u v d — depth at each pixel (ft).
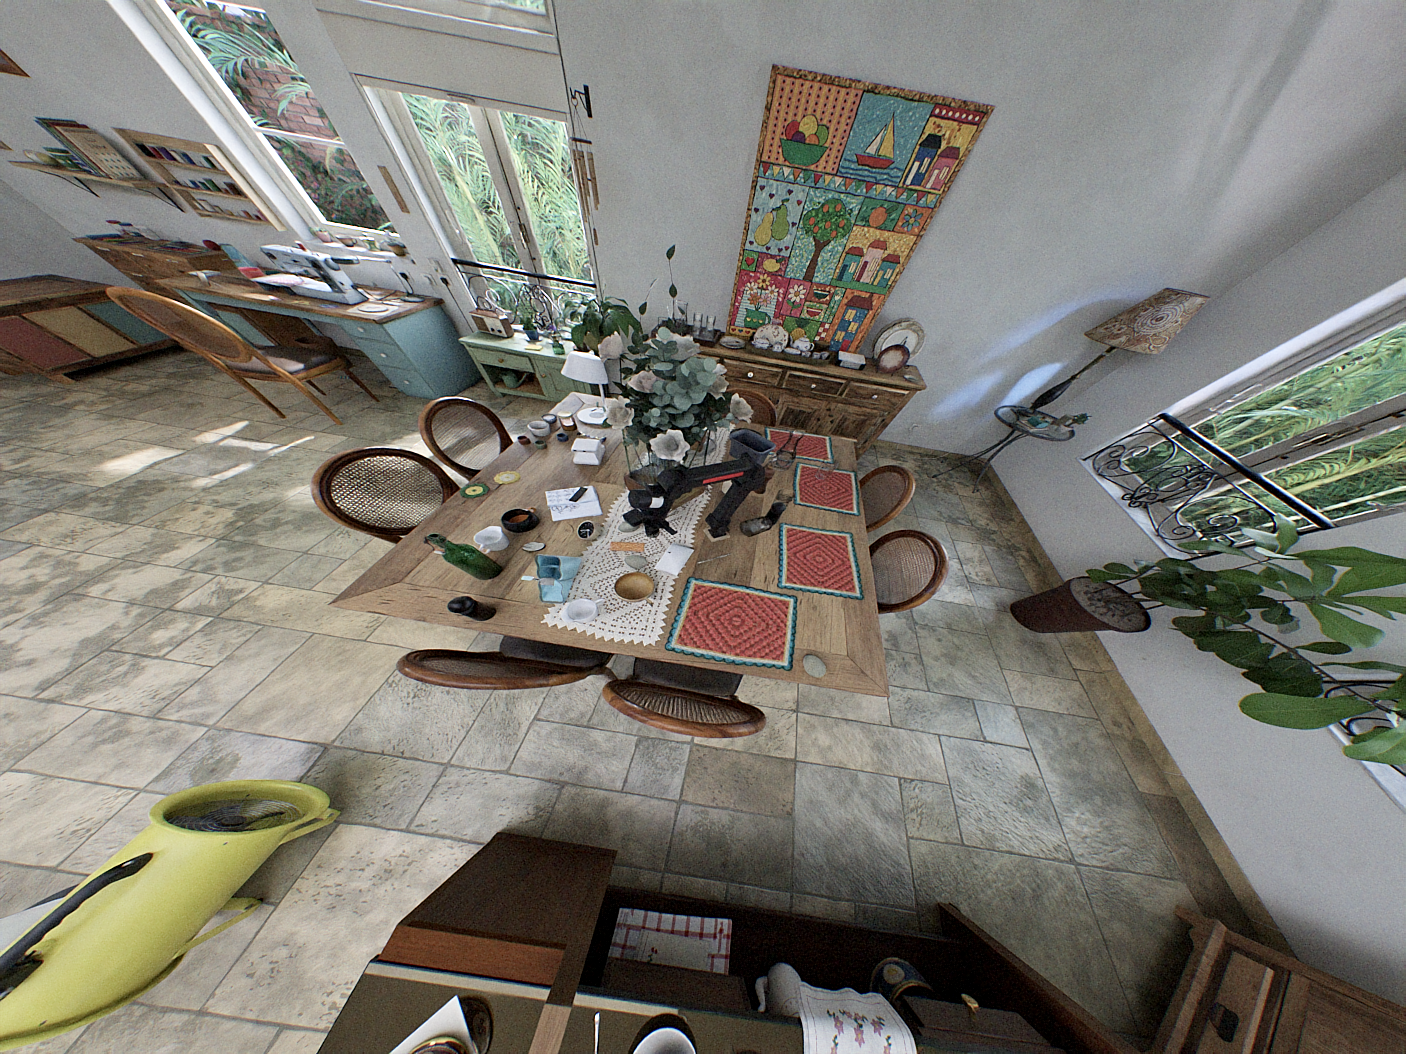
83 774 3.576
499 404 9.244
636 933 3.021
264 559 5.427
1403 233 4.287
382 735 4.106
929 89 4.410
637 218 6.107
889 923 3.572
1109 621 5.195
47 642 4.320
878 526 4.486
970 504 8.824
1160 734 5.081
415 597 2.978
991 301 6.463
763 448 4.785
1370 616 3.782
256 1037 2.715
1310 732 3.929
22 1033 2.084
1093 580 5.454
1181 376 6.103
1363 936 3.351
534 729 4.337
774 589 3.509
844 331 7.121
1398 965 3.172
